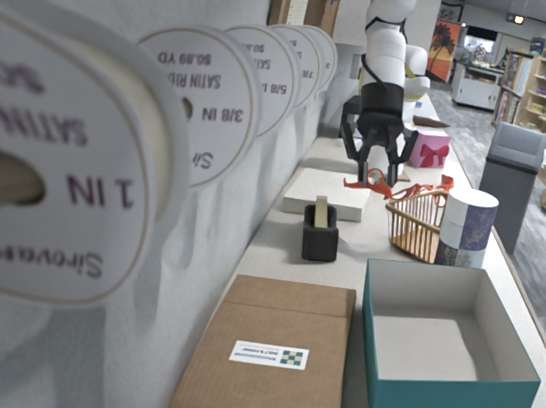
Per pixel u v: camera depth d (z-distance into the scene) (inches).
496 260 34.68
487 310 25.18
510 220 121.38
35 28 2.83
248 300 20.69
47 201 3.47
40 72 2.96
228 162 7.58
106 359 10.11
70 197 3.52
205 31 6.16
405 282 25.10
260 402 15.77
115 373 10.68
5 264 3.68
